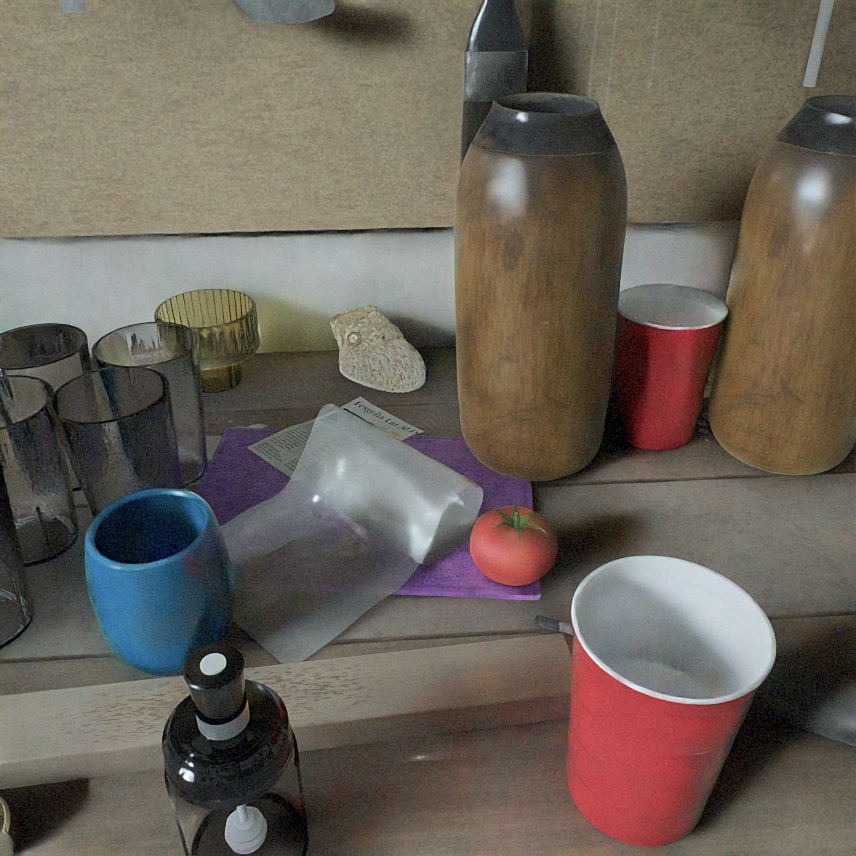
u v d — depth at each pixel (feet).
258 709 1.161
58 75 2.192
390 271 2.692
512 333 1.899
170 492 1.609
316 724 1.434
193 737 1.121
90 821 1.355
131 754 1.403
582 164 1.736
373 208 2.452
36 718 1.442
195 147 2.318
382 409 2.476
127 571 1.431
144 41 2.164
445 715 1.471
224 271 2.648
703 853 1.311
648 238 2.700
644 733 1.149
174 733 1.132
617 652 1.418
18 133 2.262
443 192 2.442
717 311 2.202
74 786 1.409
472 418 2.100
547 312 1.856
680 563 1.315
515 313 1.871
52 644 1.683
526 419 2.000
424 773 1.431
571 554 1.921
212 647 1.110
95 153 2.306
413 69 2.252
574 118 1.732
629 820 1.282
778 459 2.138
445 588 1.800
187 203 2.401
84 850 1.313
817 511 2.061
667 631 1.384
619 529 1.999
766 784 1.415
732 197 2.520
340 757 1.458
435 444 2.286
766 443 2.133
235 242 2.599
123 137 2.289
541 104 1.930
